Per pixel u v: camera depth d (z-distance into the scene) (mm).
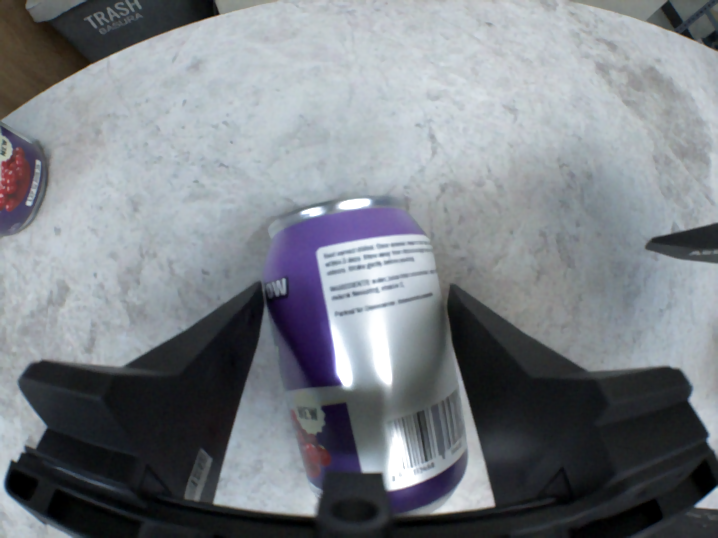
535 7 200
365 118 180
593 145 191
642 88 203
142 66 173
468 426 170
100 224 164
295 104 178
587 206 186
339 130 178
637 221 189
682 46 220
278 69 179
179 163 170
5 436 143
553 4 202
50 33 545
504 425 84
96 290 161
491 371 92
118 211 166
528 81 191
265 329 167
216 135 173
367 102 181
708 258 80
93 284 161
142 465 54
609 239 186
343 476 55
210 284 167
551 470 61
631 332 182
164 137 171
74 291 160
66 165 165
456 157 182
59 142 165
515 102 188
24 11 407
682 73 214
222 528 52
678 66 214
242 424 162
